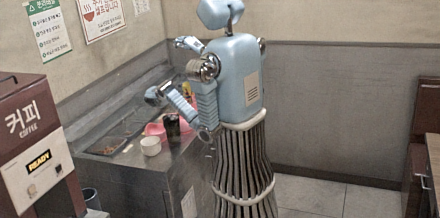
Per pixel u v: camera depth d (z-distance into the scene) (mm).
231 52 1544
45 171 1299
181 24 2833
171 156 1870
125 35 2451
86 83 2150
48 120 1291
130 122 2248
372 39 2372
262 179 1837
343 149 2778
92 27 2144
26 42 1754
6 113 1138
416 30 2257
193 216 2097
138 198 1908
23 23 1730
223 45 1559
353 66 2487
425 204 2204
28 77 1252
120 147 2026
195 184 2087
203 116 1653
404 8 2230
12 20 1676
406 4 2217
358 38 2401
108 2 2254
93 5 2136
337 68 2533
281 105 2811
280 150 2988
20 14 1711
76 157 1951
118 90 2407
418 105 2354
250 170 1787
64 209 1475
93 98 2212
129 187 1897
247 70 1618
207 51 1605
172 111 2333
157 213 1903
